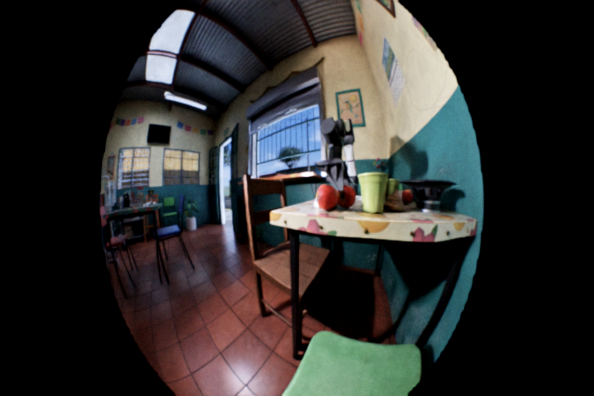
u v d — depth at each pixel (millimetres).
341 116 1109
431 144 238
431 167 264
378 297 675
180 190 2208
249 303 759
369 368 108
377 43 398
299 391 102
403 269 489
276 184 825
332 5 433
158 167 1566
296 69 1343
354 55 867
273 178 1237
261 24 772
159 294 452
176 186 2094
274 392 212
